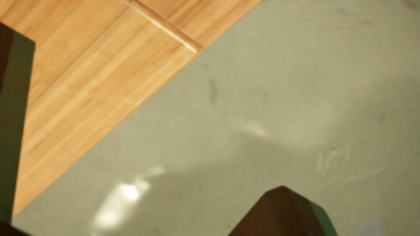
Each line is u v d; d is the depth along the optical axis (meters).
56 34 0.315
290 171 1.666
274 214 0.110
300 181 1.683
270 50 1.463
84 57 0.322
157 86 0.329
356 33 1.422
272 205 0.112
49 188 1.761
